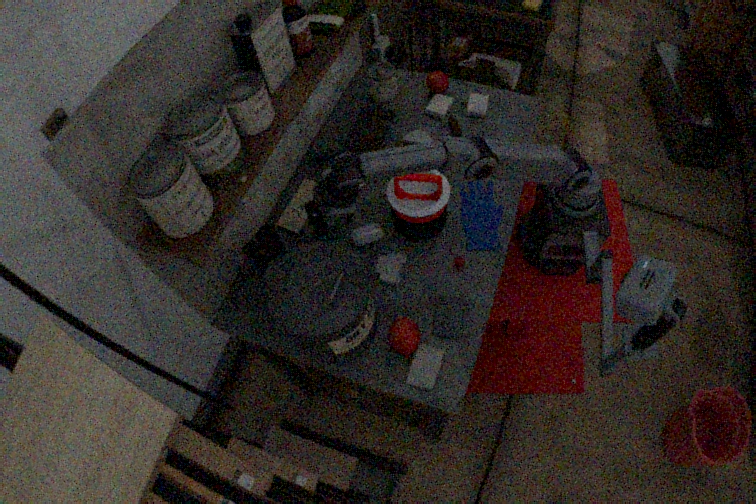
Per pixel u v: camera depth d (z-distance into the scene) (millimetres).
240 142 772
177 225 679
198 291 959
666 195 2154
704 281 1888
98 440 362
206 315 1012
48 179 829
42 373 400
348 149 1281
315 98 1242
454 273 1063
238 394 1825
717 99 2051
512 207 1142
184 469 516
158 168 635
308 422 1751
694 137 2048
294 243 1139
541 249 1149
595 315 1147
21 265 795
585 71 2681
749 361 1649
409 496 1574
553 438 1632
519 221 1312
